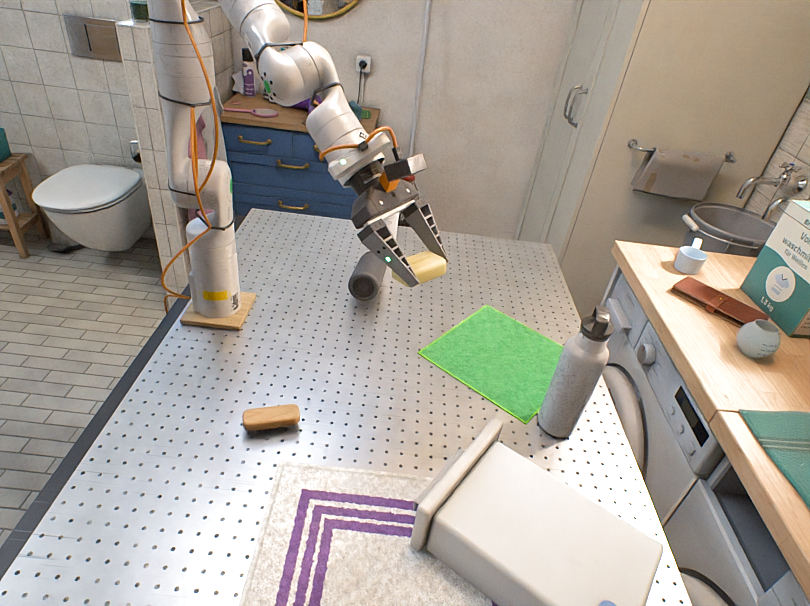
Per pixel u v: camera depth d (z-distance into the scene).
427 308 1.236
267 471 0.823
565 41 2.356
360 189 0.732
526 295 1.331
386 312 1.205
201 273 1.034
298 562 0.708
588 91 1.913
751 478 0.797
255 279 1.255
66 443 1.730
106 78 2.359
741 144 1.745
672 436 1.095
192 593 0.664
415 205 0.775
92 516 0.732
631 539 0.700
